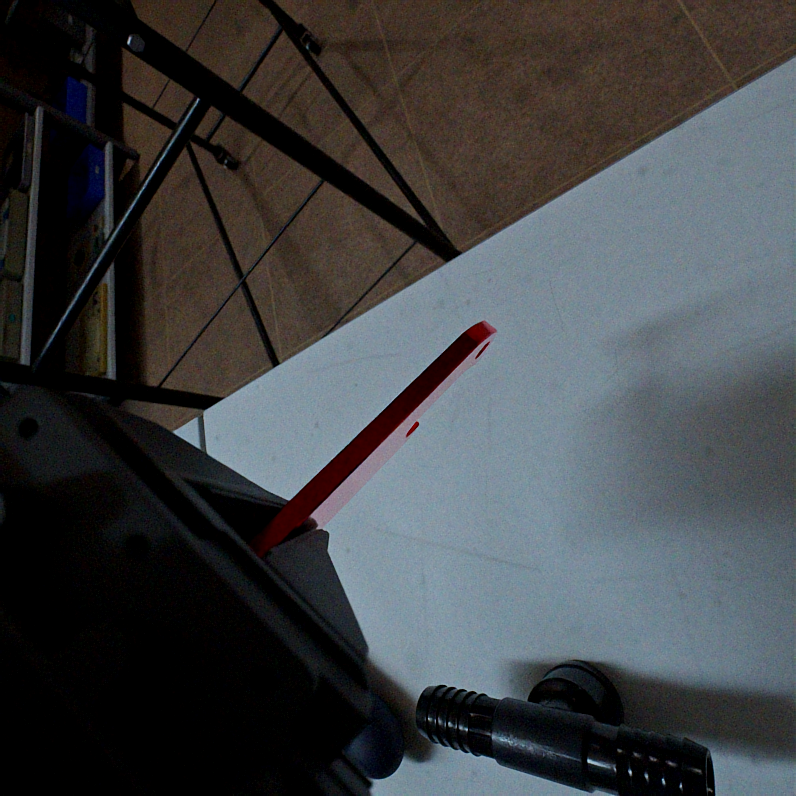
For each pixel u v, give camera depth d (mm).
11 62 2787
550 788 208
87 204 2162
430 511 264
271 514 119
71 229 2349
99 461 57
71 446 58
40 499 56
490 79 1176
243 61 1898
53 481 57
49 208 2652
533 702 196
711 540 187
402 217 751
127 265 2252
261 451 354
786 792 163
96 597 54
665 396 204
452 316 273
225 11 2056
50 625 52
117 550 55
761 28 842
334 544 300
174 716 51
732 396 190
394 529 276
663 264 212
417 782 245
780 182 190
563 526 221
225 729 50
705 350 198
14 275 1750
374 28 1459
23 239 1798
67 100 2358
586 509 216
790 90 192
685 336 203
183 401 877
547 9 1108
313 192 662
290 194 1583
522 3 1152
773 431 181
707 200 205
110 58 2845
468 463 254
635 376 212
